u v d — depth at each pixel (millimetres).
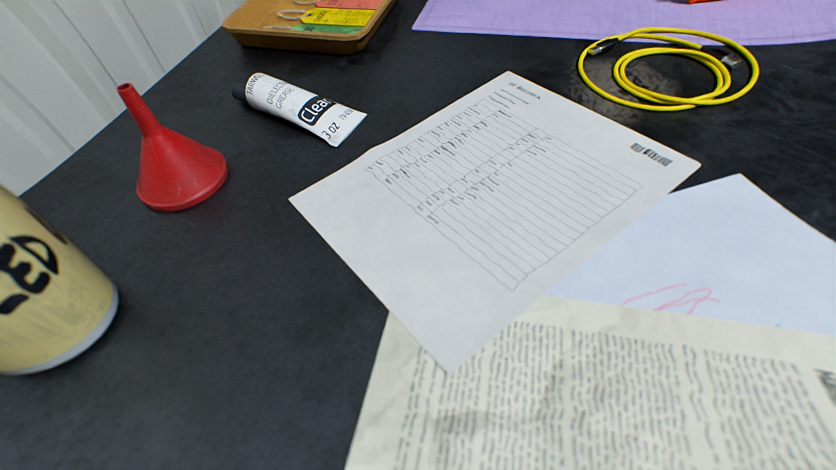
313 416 277
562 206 363
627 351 282
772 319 287
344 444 265
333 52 557
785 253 317
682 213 347
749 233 330
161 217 404
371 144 442
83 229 404
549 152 406
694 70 464
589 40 521
